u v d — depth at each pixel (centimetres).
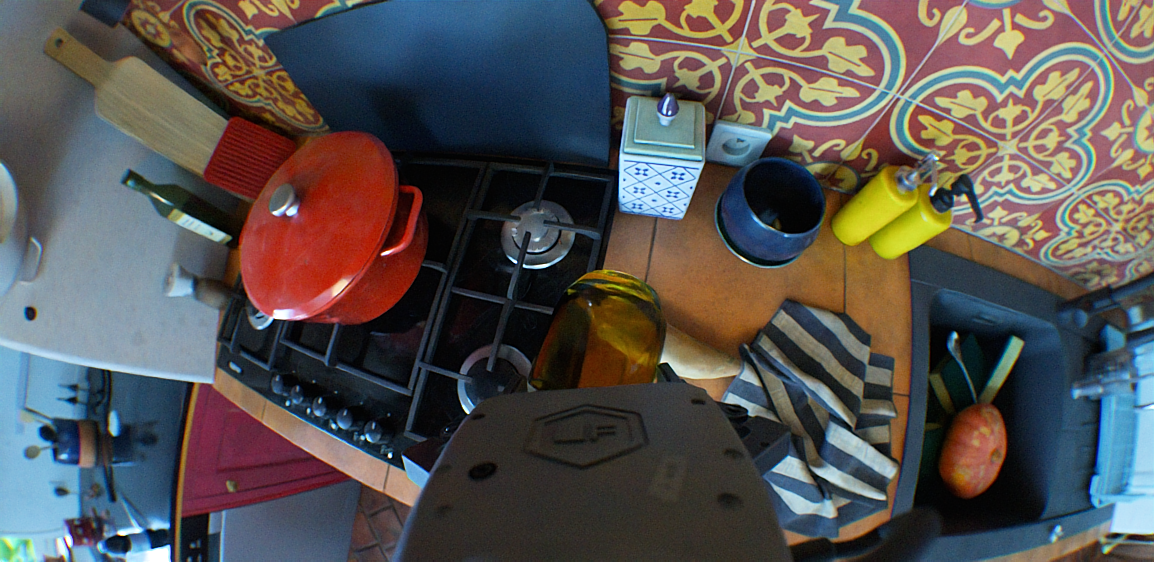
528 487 7.9
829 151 39.3
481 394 42.4
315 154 39.2
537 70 38.8
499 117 47.8
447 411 44.8
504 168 52.5
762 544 5.3
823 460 33.8
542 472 8.4
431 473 9.2
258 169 60.5
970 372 43.4
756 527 5.7
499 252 50.4
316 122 62.3
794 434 36.7
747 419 13.9
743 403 39.1
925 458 42.0
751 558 5.0
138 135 36.9
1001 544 23.4
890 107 28.8
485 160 55.7
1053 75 11.8
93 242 31.1
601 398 13.0
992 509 33.5
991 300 35.3
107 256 33.9
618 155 52.9
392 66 41.9
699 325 43.8
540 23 32.8
